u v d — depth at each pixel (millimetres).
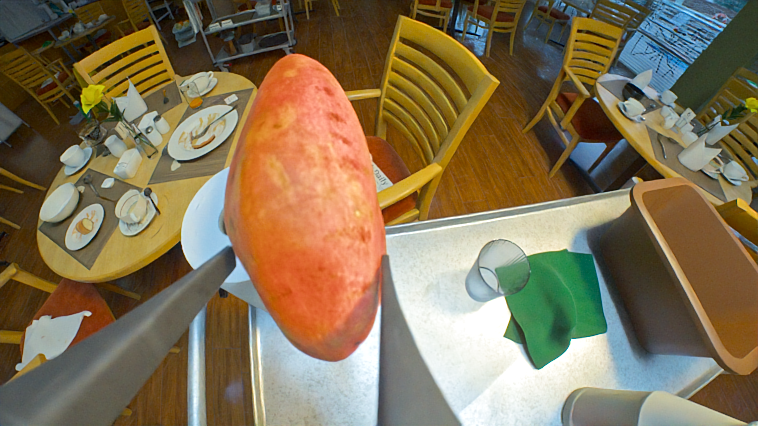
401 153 1685
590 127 1221
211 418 868
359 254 102
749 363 172
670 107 1000
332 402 308
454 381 324
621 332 339
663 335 273
